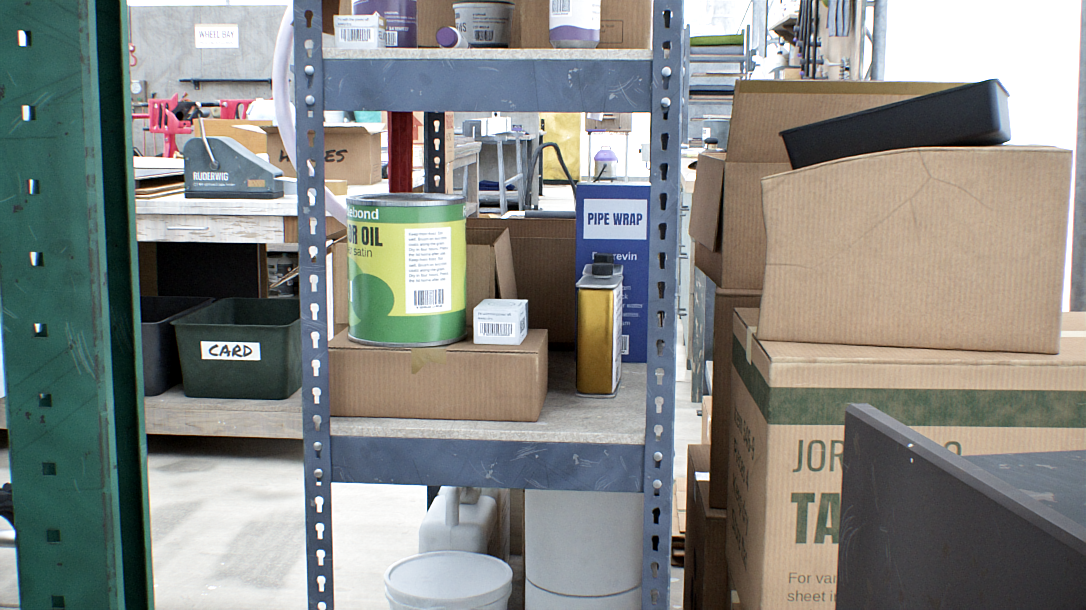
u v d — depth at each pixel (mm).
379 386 1708
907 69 5620
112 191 928
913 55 5499
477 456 1664
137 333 934
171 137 9006
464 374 1696
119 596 909
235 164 4018
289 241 3960
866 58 6690
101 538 894
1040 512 464
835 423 1614
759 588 1667
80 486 888
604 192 2053
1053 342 1628
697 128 11078
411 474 1675
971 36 4507
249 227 3965
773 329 1708
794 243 1682
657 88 1564
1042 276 1618
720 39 10083
